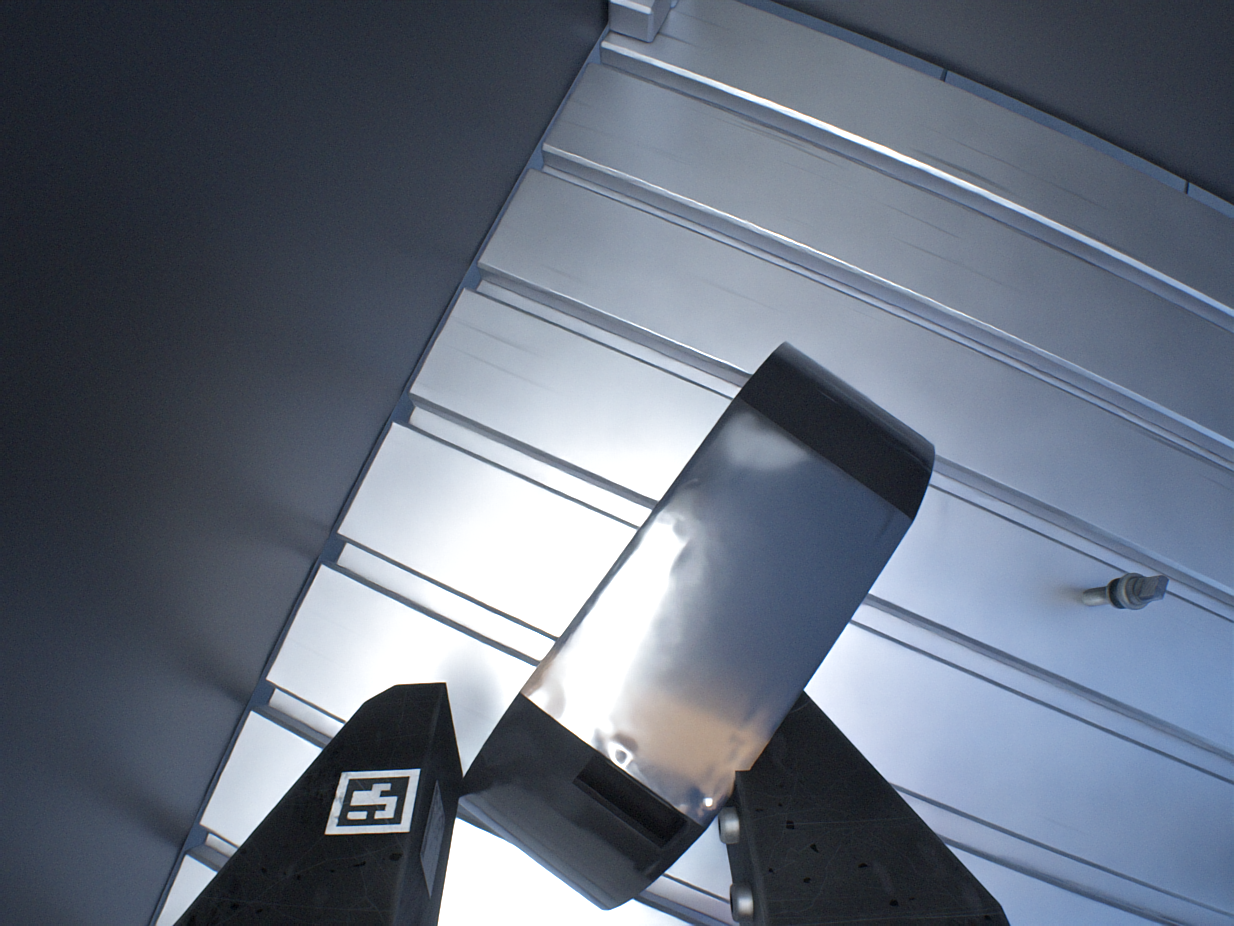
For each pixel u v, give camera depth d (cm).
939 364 27.0
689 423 26.5
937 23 27.8
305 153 16.0
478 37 20.8
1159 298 28.9
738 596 14.1
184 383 15.4
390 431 26.5
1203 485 26.0
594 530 25.8
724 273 27.7
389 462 26.3
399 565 25.6
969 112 29.3
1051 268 27.8
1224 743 24.0
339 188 17.8
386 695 15.4
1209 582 25.4
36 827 15.4
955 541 25.6
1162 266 27.9
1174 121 26.5
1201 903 22.9
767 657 13.8
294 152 15.6
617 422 26.6
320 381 20.9
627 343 28.4
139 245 12.6
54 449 12.5
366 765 13.8
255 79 13.5
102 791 17.7
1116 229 28.2
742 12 30.3
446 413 26.8
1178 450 26.3
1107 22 24.3
